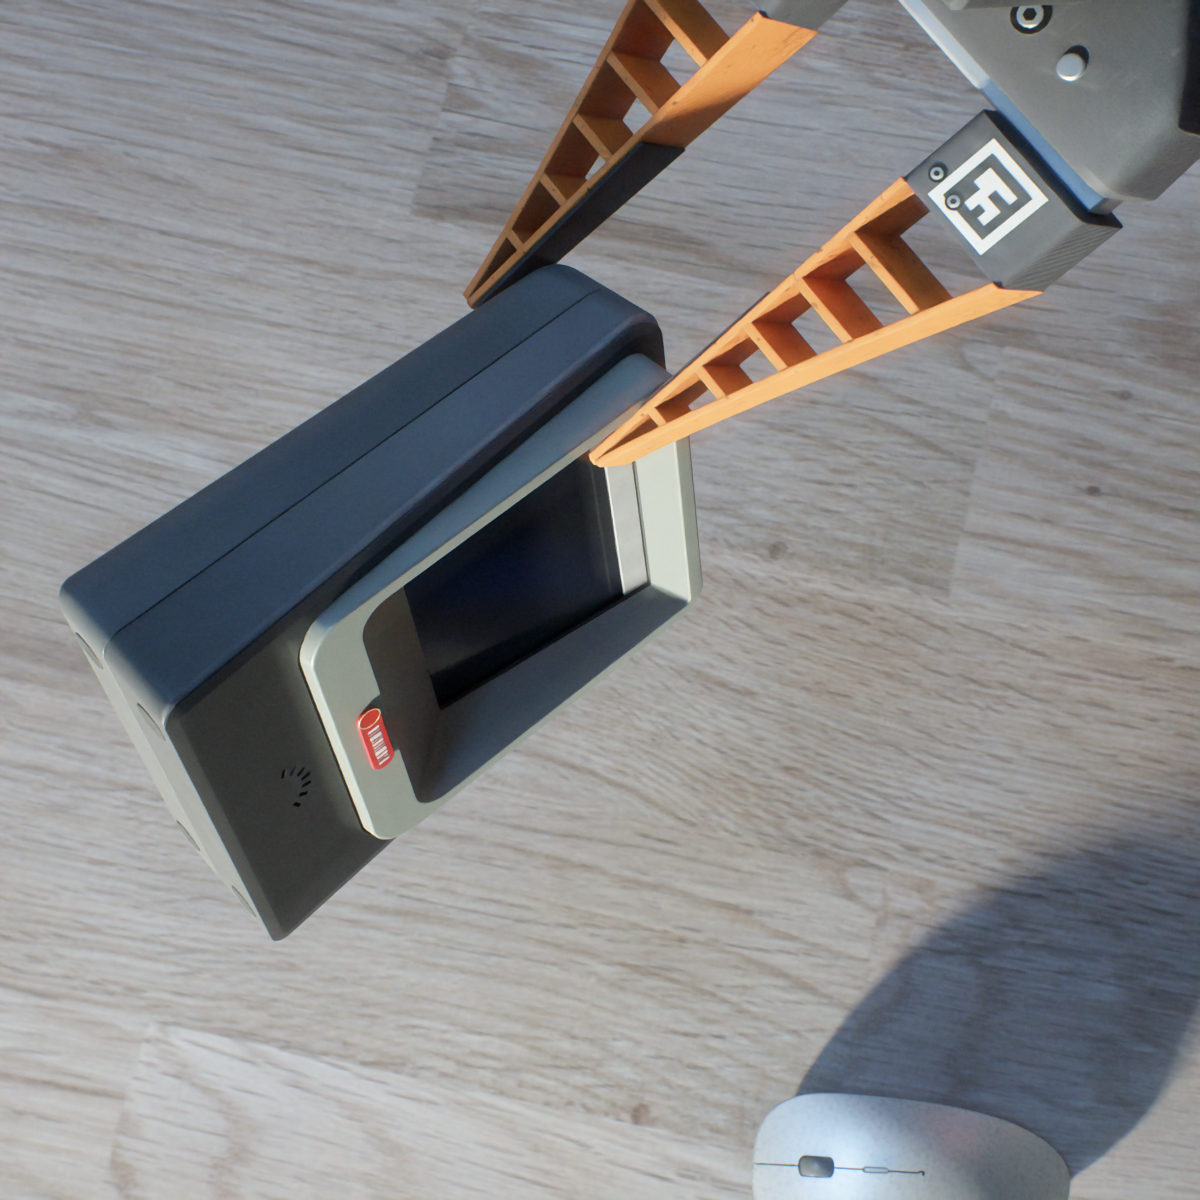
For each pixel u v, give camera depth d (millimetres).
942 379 931
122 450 892
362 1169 817
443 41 959
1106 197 460
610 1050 837
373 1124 822
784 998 848
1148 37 445
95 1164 810
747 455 913
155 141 934
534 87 956
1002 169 466
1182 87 445
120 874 842
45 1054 820
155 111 938
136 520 884
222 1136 817
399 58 955
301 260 923
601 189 520
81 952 832
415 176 939
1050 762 885
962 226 471
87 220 920
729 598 894
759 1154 821
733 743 877
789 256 942
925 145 963
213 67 946
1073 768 885
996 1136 819
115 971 831
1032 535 913
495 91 954
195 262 919
